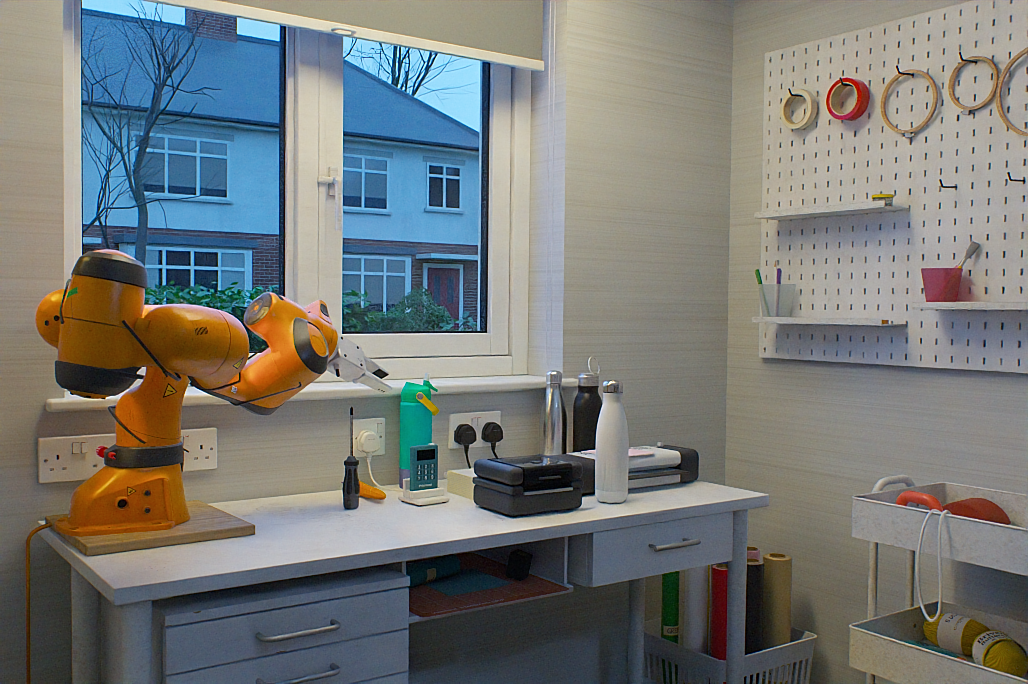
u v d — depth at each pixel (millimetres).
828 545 2701
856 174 2592
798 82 2737
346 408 2284
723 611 2542
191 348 1505
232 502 2112
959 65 2346
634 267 2765
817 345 2696
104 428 1986
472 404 2478
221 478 2124
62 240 1930
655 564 2096
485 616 2522
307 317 1873
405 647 1776
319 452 2250
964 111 2342
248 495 2159
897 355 2502
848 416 2646
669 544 2071
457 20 2485
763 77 2863
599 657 2742
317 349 1808
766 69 2826
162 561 1622
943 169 2397
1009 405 2296
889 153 2514
